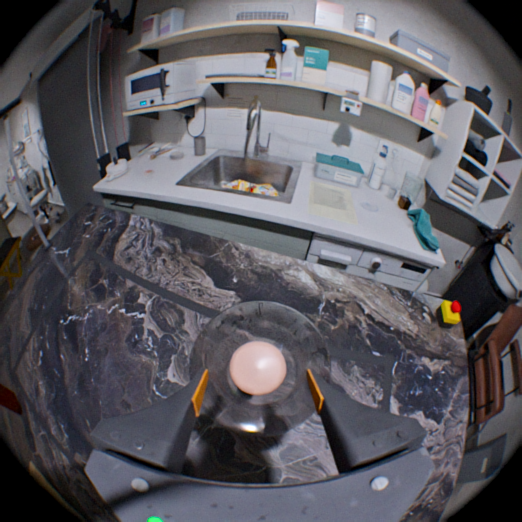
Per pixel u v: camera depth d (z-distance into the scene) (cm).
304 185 96.8
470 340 124.1
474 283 106.9
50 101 79.9
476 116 51.1
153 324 46.4
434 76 51.4
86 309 45.0
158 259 61.2
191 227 98.4
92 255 59.2
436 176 86.0
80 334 39.3
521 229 73.5
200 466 24.7
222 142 123.5
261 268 62.1
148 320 46.9
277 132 111.7
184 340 44.8
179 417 7.2
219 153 119.7
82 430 21.5
